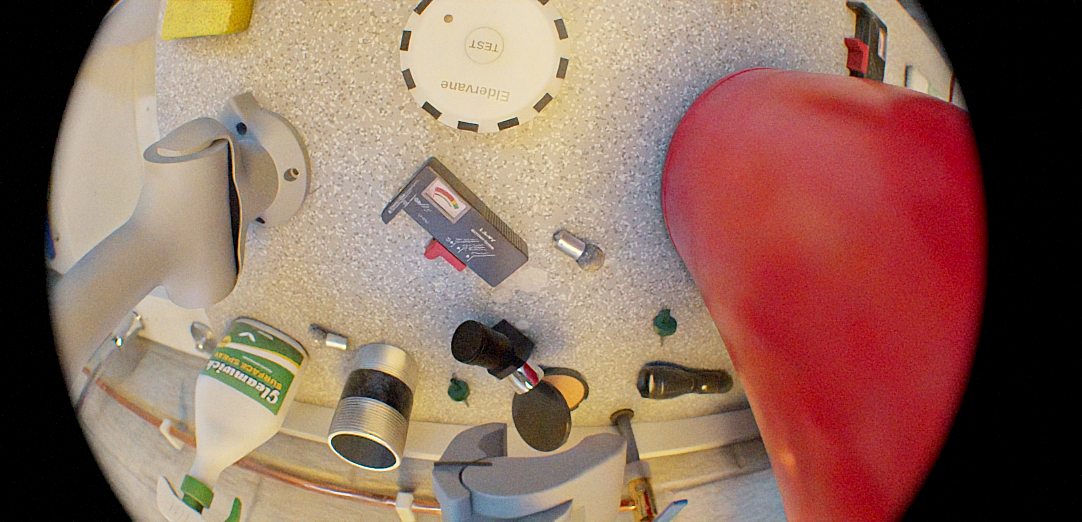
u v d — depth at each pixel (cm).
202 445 21.7
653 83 26.0
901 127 8.0
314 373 40.0
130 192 55.2
